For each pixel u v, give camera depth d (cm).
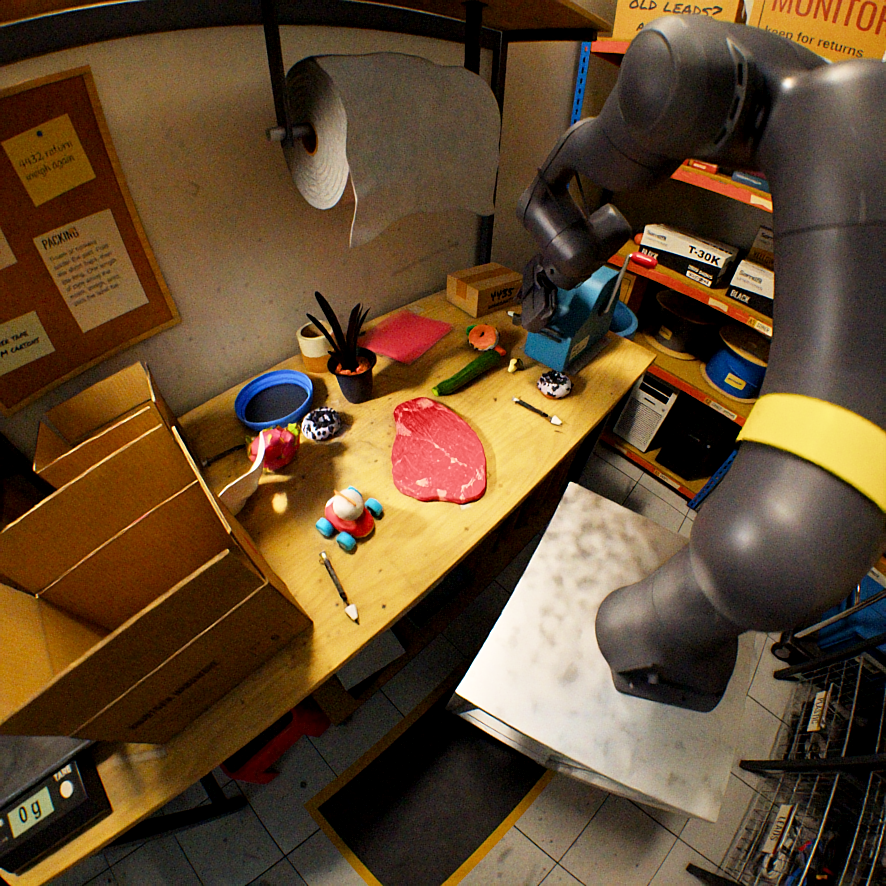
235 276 68.9
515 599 48.8
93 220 42.5
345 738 98.5
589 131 33.4
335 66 38.2
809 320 15.4
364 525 54.4
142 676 25.7
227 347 76.6
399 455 66.2
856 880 40.1
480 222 112.7
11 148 27.5
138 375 54.8
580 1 76.9
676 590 30.9
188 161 49.0
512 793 87.7
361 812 82.7
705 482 160.8
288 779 87.6
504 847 76.7
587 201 151.3
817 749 71.2
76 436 50.6
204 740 34.5
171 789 29.6
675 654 33.6
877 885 24.9
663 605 32.8
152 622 23.4
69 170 35.5
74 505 30.7
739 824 72.0
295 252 75.9
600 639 43.8
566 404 79.5
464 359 89.8
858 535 13.3
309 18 43.1
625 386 84.9
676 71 14.8
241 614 33.4
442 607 110.4
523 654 43.6
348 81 39.3
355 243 52.0
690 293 115.4
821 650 95.5
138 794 28.1
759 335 138.0
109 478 33.1
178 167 48.5
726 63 13.0
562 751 35.2
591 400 80.7
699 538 20.0
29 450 51.1
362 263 91.0
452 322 102.3
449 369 86.9
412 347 92.6
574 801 85.3
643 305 175.7
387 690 110.3
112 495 34.1
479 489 61.7
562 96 100.5
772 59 12.4
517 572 141.7
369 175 46.9
